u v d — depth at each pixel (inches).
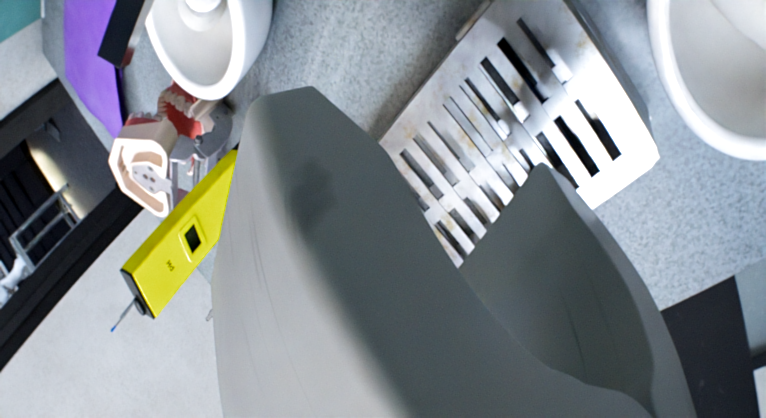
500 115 7.46
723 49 5.42
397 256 2.43
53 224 138.88
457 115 9.33
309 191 2.56
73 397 39.61
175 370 49.13
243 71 9.24
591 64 6.17
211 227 9.76
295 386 2.44
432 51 8.85
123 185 11.70
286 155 2.75
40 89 19.64
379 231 2.52
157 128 10.61
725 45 5.40
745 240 7.18
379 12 8.93
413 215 2.75
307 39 10.17
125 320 46.86
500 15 6.52
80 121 102.84
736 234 7.24
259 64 11.32
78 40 14.10
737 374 11.14
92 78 14.80
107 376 43.17
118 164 11.21
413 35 8.86
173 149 10.96
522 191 5.50
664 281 8.77
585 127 6.76
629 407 2.59
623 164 6.72
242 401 3.36
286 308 2.40
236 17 8.17
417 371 1.98
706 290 14.38
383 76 9.75
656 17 4.73
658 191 7.84
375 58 9.59
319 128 3.12
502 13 6.48
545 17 6.17
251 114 3.16
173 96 12.16
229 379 3.68
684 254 8.17
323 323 2.08
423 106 8.14
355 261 2.28
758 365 42.84
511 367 2.27
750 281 40.15
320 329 2.11
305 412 2.40
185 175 16.23
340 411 2.10
